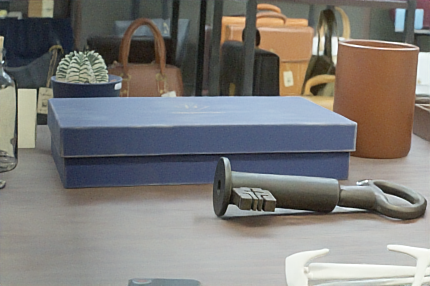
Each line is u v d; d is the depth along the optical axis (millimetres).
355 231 572
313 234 559
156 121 638
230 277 472
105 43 2404
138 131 620
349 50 770
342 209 620
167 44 2483
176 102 723
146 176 634
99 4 3855
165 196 614
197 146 642
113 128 612
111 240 512
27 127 723
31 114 725
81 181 614
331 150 687
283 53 3784
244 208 552
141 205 588
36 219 536
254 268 489
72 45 2382
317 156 687
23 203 567
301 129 673
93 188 618
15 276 440
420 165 774
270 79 2331
